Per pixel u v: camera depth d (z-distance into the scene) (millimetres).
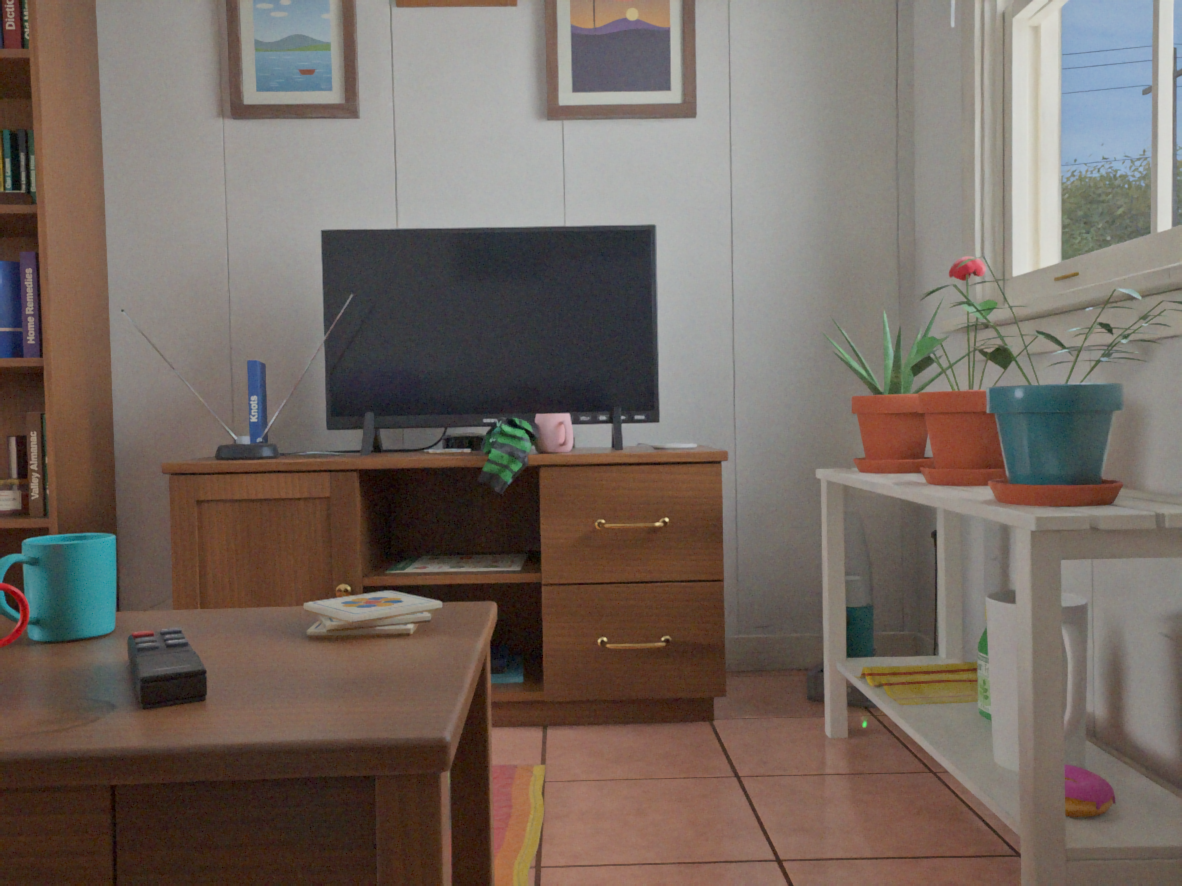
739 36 2538
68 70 2330
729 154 2545
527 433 2099
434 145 2529
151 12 2507
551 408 2286
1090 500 1205
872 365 2567
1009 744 1403
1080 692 1317
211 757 677
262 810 703
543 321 2280
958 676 1808
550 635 2093
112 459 2499
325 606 1028
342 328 2271
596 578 2092
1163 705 1549
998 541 2108
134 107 2512
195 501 2072
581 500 2087
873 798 1719
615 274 2281
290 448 2543
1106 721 1711
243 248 2527
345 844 705
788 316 2559
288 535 2085
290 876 705
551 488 2085
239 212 2524
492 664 2225
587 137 2537
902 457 1878
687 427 2561
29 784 675
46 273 2211
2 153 2333
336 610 1006
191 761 676
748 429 2565
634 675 2099
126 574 2543
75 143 2352
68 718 747
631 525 2044
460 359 2279
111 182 2516
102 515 2440
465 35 2524
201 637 1013
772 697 2328
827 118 2547
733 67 2539
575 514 2087
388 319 2273
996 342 2059
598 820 1646
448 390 2280
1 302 2312
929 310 2468
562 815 1670
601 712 2148
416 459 2071
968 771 1406
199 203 2522
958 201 2281
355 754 679
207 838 703
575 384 2285
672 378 2557
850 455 2572
